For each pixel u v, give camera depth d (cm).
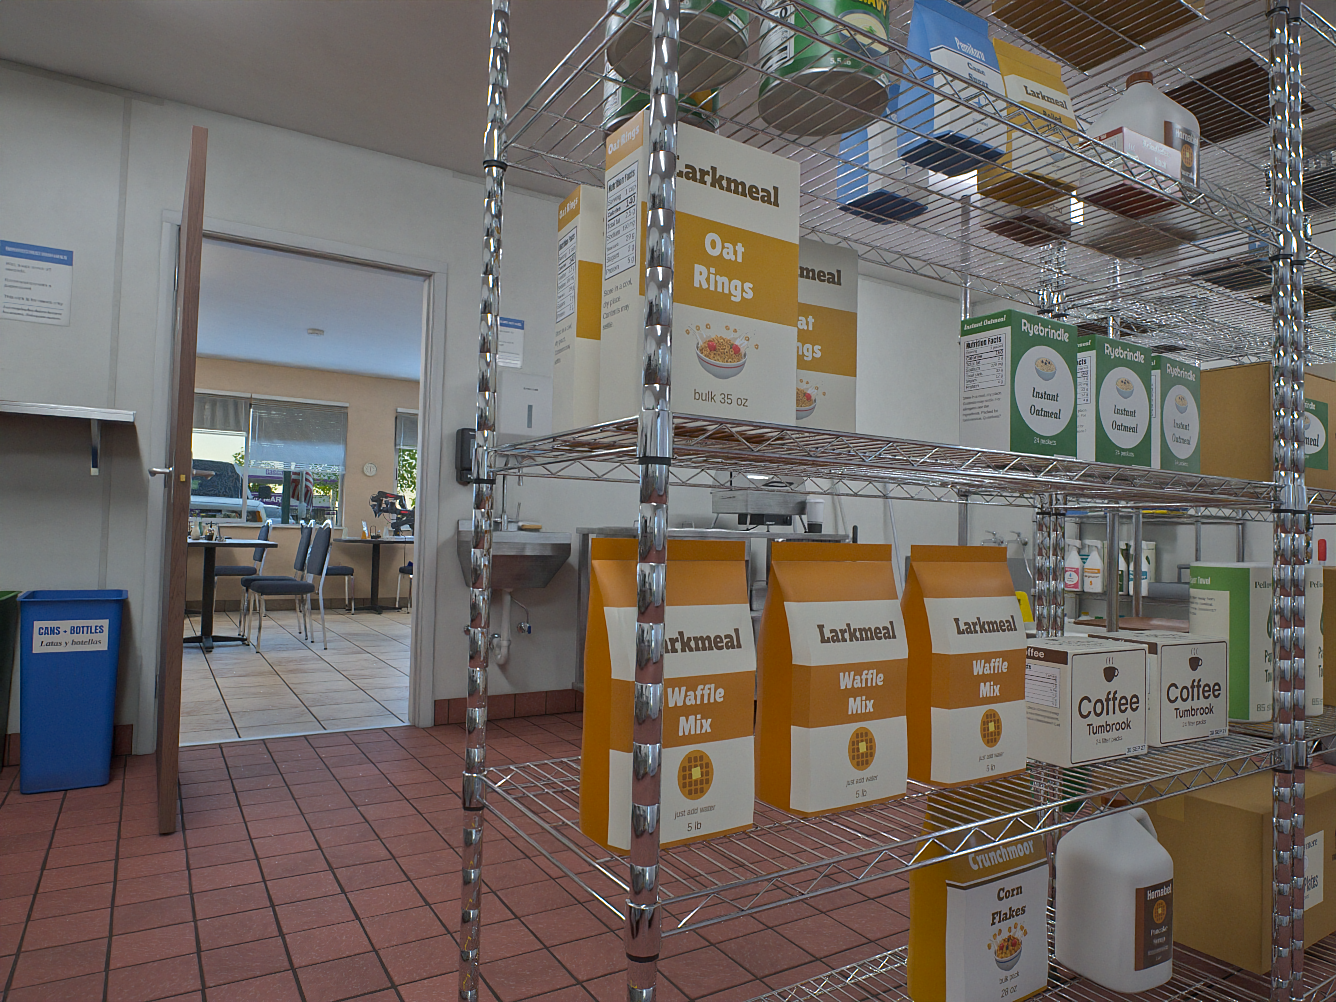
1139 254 146.3
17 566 294.1
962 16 113.0
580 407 96.2
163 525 318.0
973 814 130.4
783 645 94.4
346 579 867.4
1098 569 446.5
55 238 301.6
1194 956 145.2
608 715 81.2
